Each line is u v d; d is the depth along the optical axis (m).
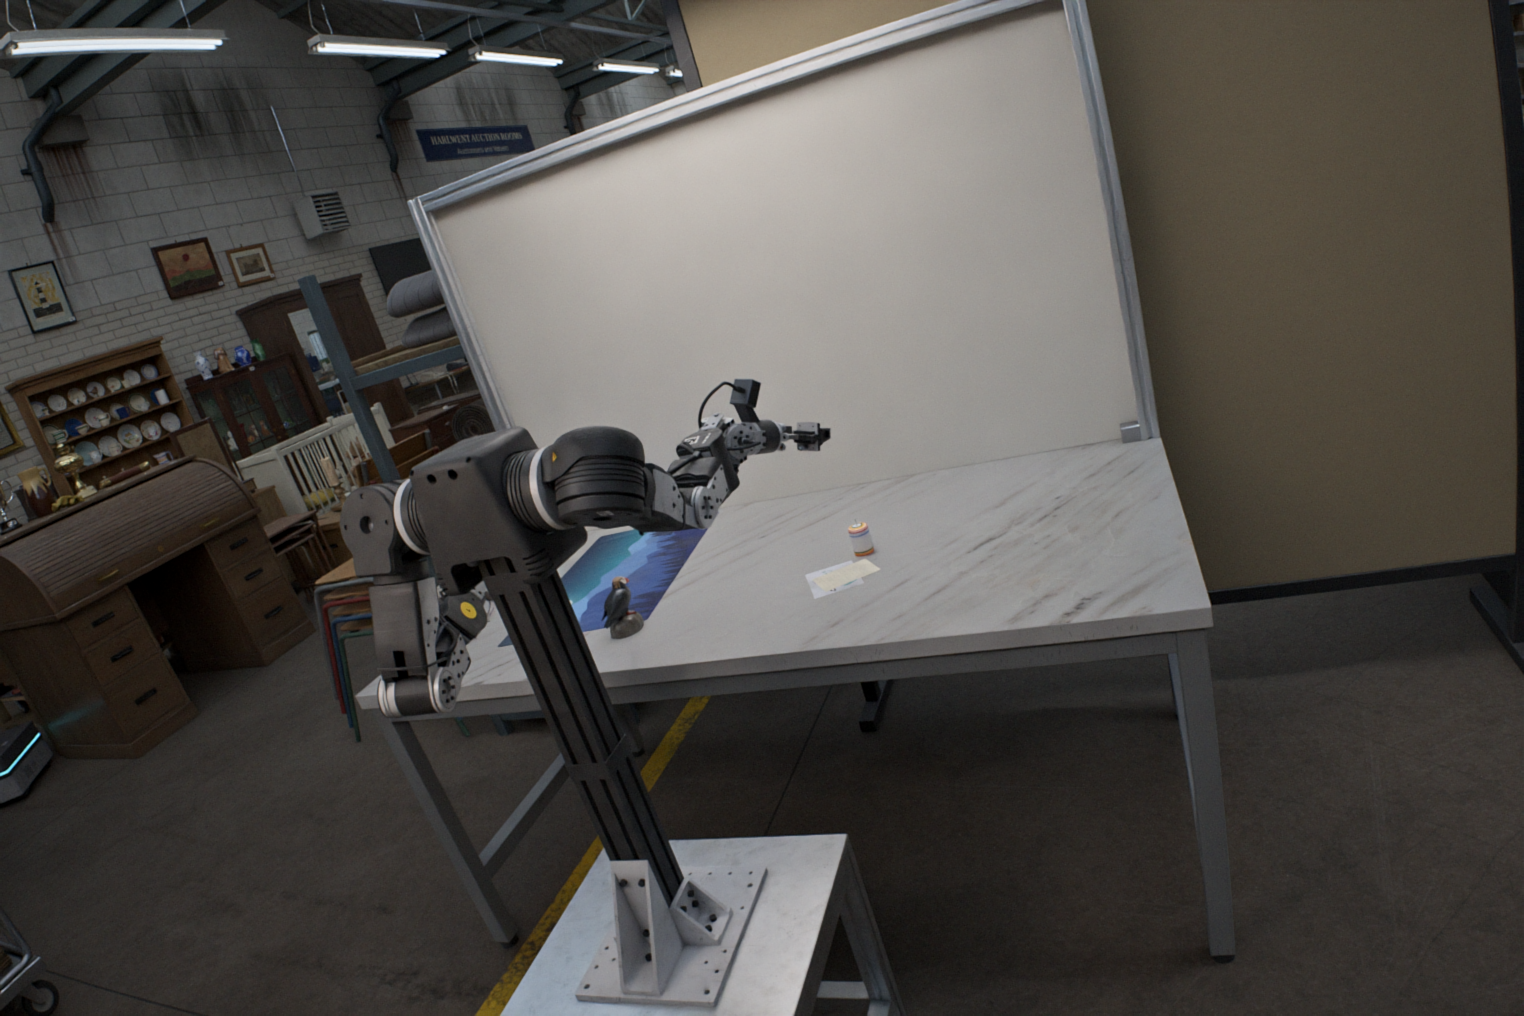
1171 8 1.641
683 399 2.196
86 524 3.812
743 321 2.071
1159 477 1.685
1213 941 1.466
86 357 6.681
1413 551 1.923
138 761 3.734
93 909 2.637
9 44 3.956
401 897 2.322
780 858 1.371
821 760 2.396
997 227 1.835
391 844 2.582
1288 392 1.872
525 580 1.006
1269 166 1.706
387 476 2.711
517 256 2.160
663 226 2.029
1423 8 1.504
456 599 1.204
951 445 2.056
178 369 7.463
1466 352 1.727
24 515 6.094
